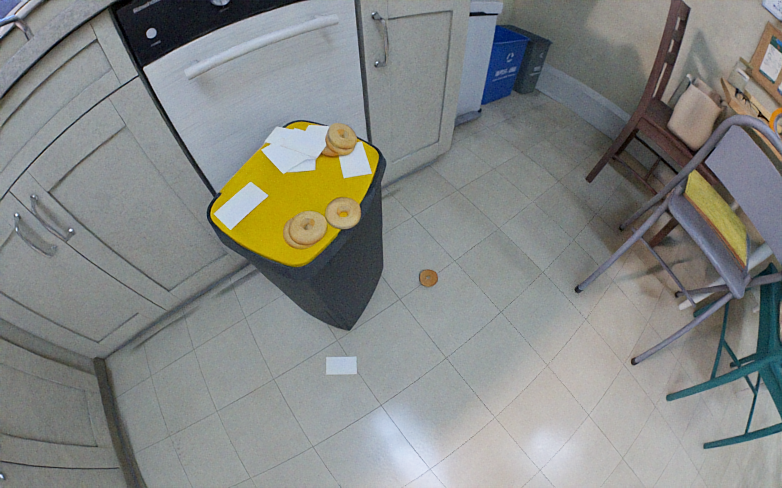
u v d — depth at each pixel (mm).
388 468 596
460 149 1232
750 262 408
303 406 691
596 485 486
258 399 697
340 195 477
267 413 675
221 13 332
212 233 671
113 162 379
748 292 710
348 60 563
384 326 817
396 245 967
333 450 624
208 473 554
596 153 1242
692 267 842
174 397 676
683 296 776
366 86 647
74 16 149
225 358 760
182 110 419
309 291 509
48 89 195
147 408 641
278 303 862
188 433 617
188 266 694
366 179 501
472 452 607
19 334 320
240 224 430
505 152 1222
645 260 884
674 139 642
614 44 982
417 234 988
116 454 485
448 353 766
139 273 577
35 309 359
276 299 870
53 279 381
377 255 750
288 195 467
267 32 413
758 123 169
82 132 291
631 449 522
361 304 772
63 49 175
